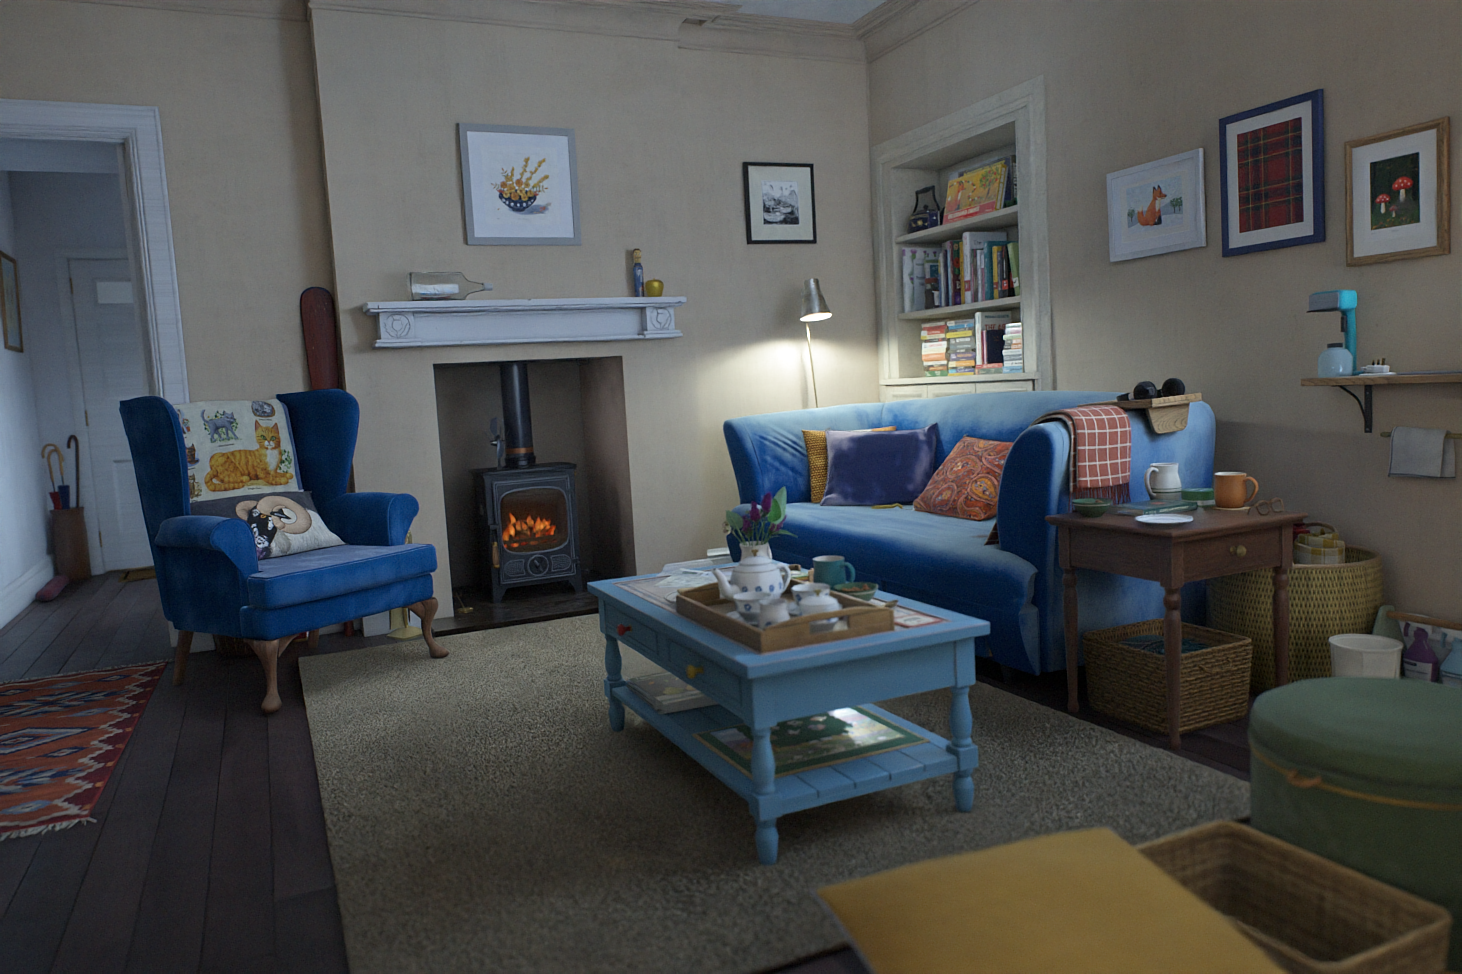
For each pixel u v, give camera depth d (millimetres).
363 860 2263
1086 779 2505
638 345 5005
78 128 4133
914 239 5350
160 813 2650
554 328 4779
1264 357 3524
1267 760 1786
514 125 4694
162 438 3612
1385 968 1418
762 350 5383
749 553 2729
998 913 1373
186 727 3366
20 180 6502
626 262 4954
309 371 4523
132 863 2362
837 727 2553
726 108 5214
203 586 3637
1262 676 3064
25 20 4053
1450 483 3009
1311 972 1387
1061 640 3192
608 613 2969
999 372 4865
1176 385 3250
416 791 2663
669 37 4958
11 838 2544
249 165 4411
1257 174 3464
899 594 3748
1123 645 2886
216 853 2390
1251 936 1463
